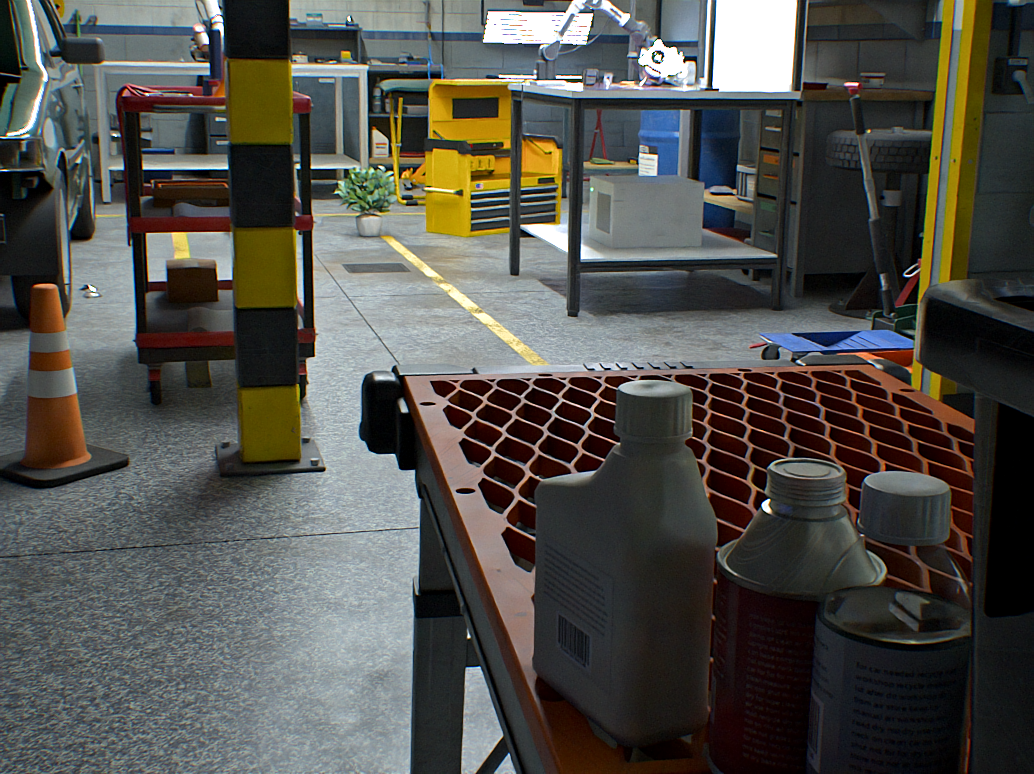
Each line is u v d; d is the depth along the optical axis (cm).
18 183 487.9
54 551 293.2
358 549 296.5
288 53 330.8
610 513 55.1
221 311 454.3
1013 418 27.2
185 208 432.3
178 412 405.3
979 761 30.4
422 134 1185.2
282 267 342.0
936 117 396.7
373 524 312.2
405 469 114.8
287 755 210.1
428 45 1171.6
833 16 688.9
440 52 1175.4
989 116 385.4
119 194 990.8
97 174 1067.7
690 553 55.1
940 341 28.6
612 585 55.3
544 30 1175.9
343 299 591.6
